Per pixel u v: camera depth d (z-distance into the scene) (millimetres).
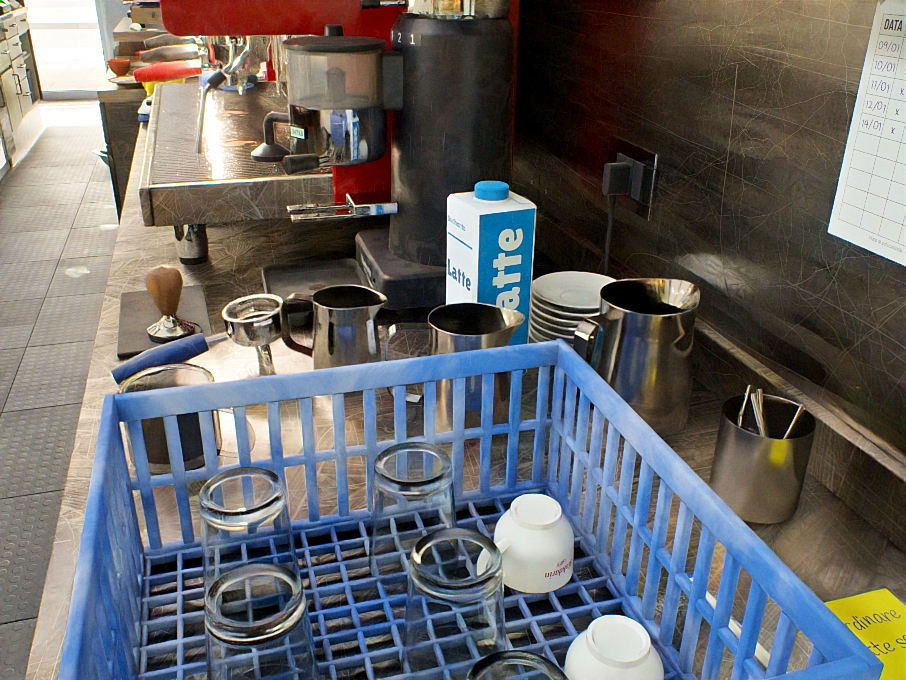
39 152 5946
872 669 363
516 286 870
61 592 607
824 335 736
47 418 2597
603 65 1073
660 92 950
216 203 1170
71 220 4478
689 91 894
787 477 669
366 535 653
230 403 594
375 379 621
